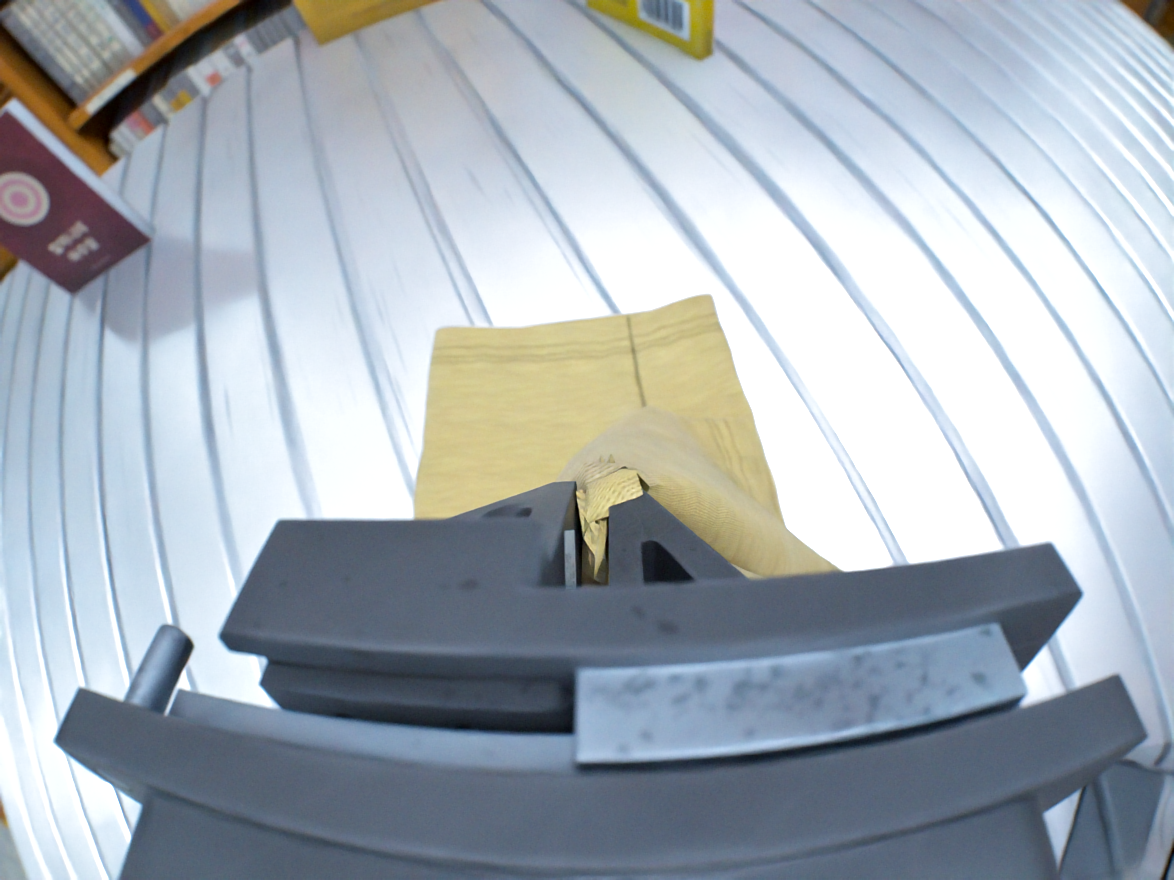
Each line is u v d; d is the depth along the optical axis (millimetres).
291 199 334
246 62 564
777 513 221
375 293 294
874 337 247
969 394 232
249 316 307
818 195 275
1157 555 188
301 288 305
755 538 125
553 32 353
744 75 313
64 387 337
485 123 342
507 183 305
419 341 280
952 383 234
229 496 271
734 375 242
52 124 426
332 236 315
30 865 209
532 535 53
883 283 255
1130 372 218
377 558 51
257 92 401
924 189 269
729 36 329
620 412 242
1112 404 219
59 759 236
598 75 328
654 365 249
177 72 522
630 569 82
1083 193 257
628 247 279
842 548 222
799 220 278
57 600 272
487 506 85
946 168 272
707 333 247
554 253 284
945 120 284
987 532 212
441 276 290
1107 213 249
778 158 287
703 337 247
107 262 353
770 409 244
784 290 260
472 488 245
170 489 279
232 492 271
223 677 241
